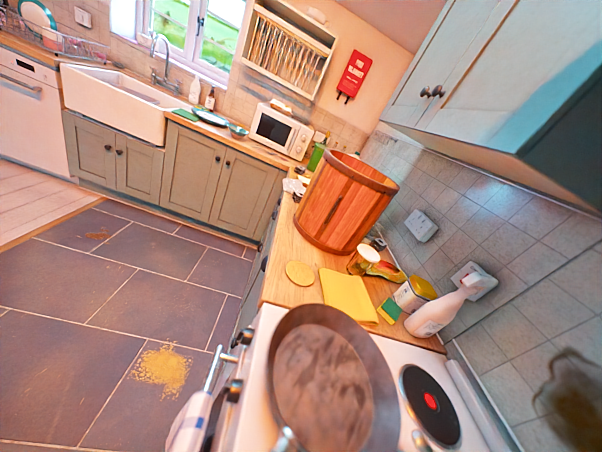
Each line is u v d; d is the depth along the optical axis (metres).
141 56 1.648
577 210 0.491
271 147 1.651
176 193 1.640
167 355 1.064
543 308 0.484
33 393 0.797
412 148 1.223
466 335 0.610
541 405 0.435
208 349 1.165
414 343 0.613
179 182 1.592
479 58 0.550
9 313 0.939
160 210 1.784
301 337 0.458
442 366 0.590
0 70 1.227
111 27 1.569
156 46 1.693
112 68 1.544
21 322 0.933
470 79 0.553
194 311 1.295
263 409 0.340
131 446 0.797
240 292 1.547
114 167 1.523
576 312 0.437
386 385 0.422
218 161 1.500
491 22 0.547
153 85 1.666
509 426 0.466
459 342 0.620
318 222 0.759
